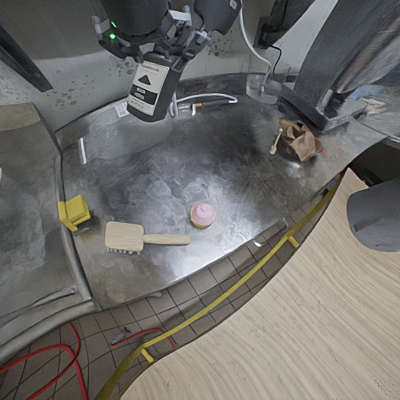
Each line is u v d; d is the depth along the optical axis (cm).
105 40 18.4
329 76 55.5
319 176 60.6
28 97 44.2
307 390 30.0
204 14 22.3
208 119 72.3
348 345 33.5
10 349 32.3
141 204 53.6
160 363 31.5
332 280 41.1
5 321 35.7
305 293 40.2
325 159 65.5
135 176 58.2
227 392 29.2
